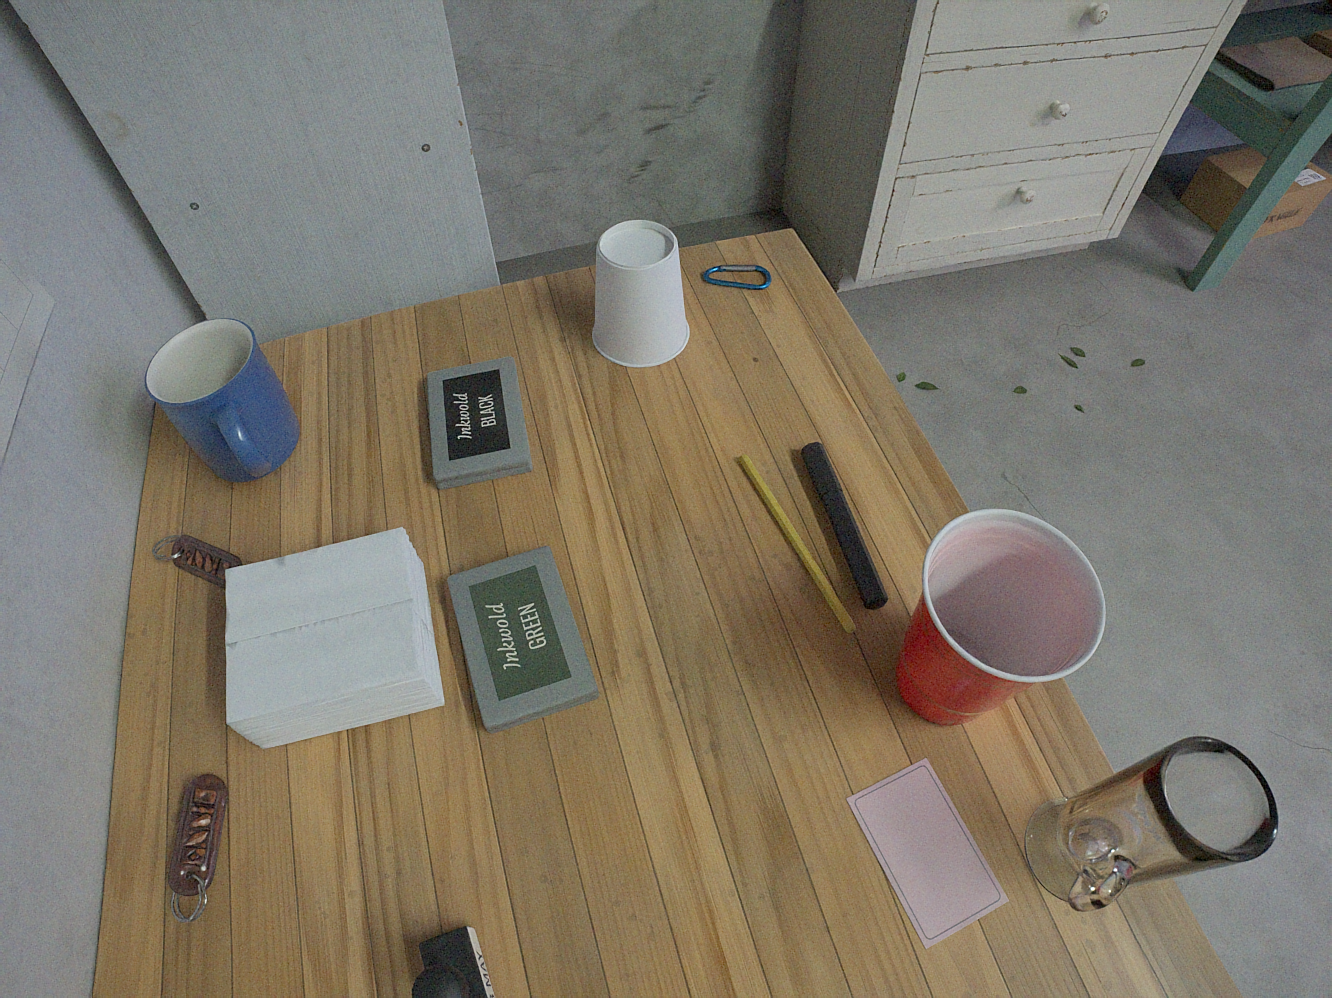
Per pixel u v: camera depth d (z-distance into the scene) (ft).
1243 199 5.249
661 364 1.981
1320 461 4.888
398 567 1.465
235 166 1.958
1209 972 1.154
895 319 5.723
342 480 1.795
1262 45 5.332
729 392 1.921
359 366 2.010
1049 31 4.158
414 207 2.246
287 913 1.249
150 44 1.648
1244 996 3.139
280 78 1.811
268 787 1.380
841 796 1.360
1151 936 1.189
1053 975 1.165
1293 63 5.216
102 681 1.451
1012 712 1.435
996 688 1.174
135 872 1.282
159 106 1.765
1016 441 5.036
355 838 1.328
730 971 1.196
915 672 1.331
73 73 1.643
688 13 4.922
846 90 4.849
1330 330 5.654
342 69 1.844
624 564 1.651
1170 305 5.828
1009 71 4.328
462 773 1.399
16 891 1.087
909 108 4.391
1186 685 4.007
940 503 1.720
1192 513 4.668
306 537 1.705
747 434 1.844
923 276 6.002
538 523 1.714
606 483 1.772
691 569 1.640
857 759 1.398
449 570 1.650
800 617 1.570
